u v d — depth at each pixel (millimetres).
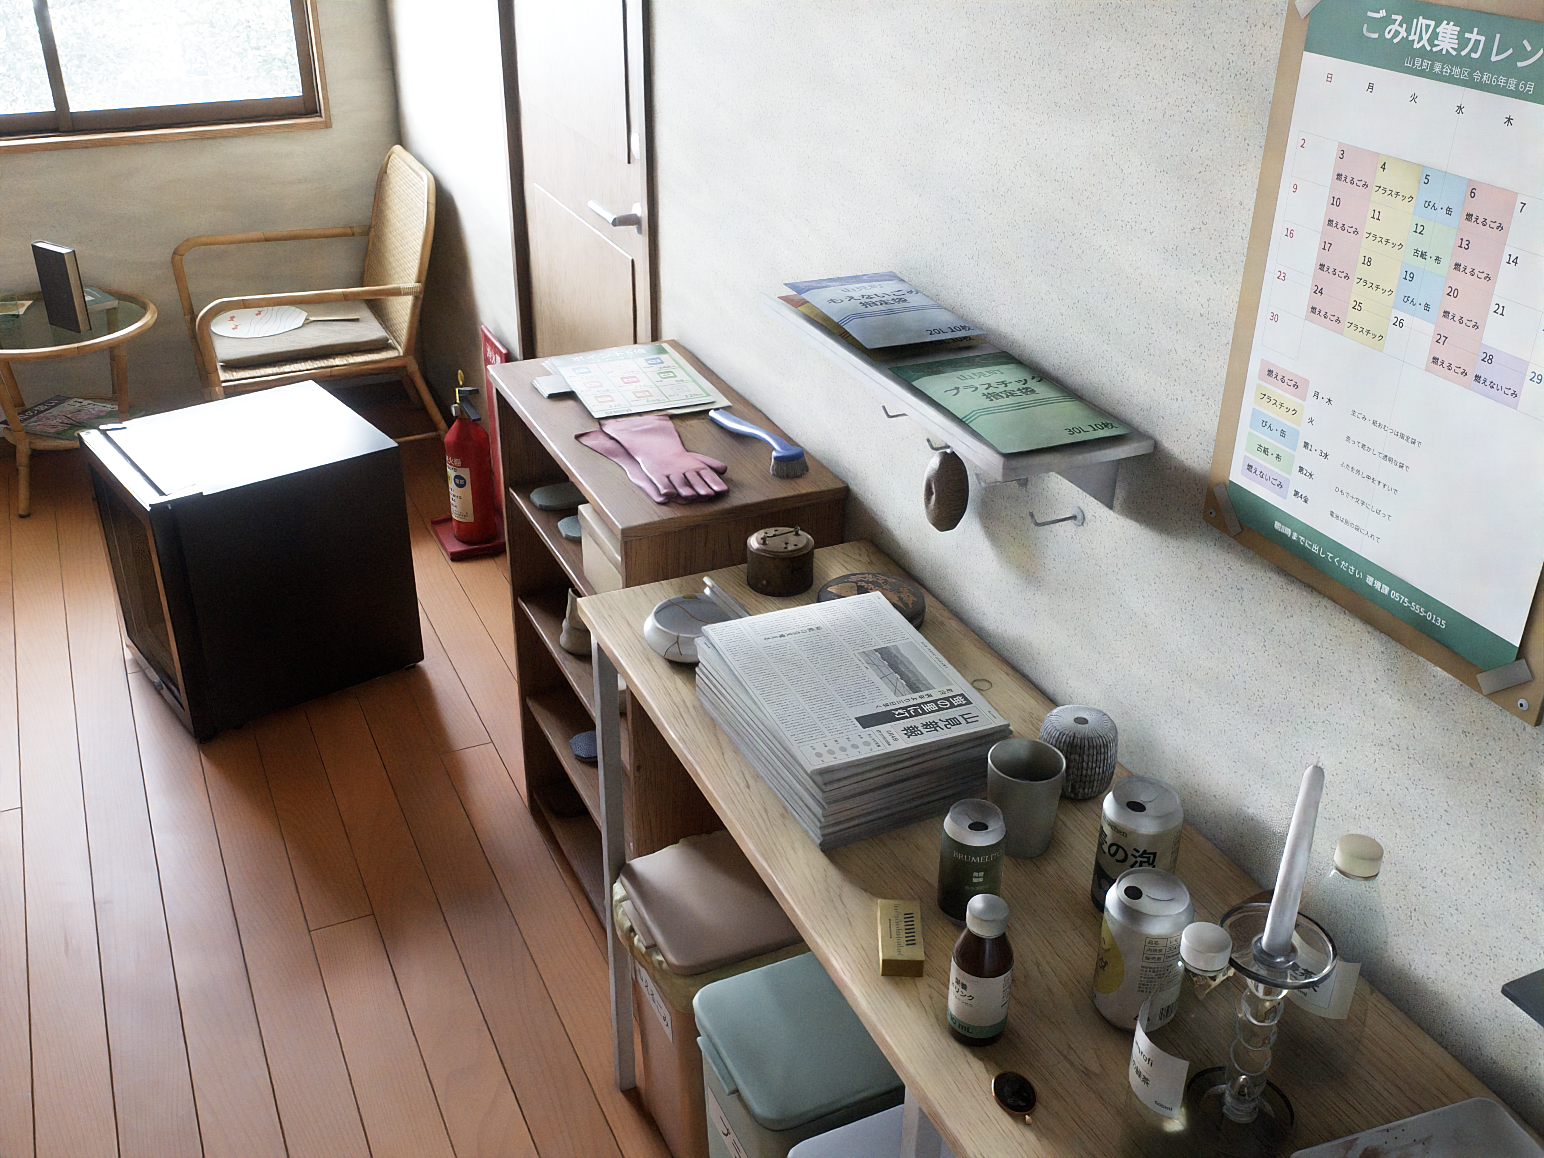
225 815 2695
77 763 2829
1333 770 1224
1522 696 1028
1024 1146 1080
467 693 3056
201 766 2825
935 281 1651
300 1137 2068
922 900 1313
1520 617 1014
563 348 3072
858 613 1572
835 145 1803
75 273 3559
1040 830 1348
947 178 1587
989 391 1408
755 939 1820
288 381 3642
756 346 2141
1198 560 1330
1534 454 980
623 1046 2103
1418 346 1050
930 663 1487
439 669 3133
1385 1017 1195
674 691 1603
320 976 2342
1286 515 1203
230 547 2761
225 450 2864
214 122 3928
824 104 1809
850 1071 1638
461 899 2503
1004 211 1502
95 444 2889
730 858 1954
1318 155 1099
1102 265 1374
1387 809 1177
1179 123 1242
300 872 2559
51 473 3971
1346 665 1187
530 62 2896
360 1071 2173
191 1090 2139
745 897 1888
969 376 1446
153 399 4146
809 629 1542
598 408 2143
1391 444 1089
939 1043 1166
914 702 1425
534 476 2413
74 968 2352
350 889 2522
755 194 2043
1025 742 1375
